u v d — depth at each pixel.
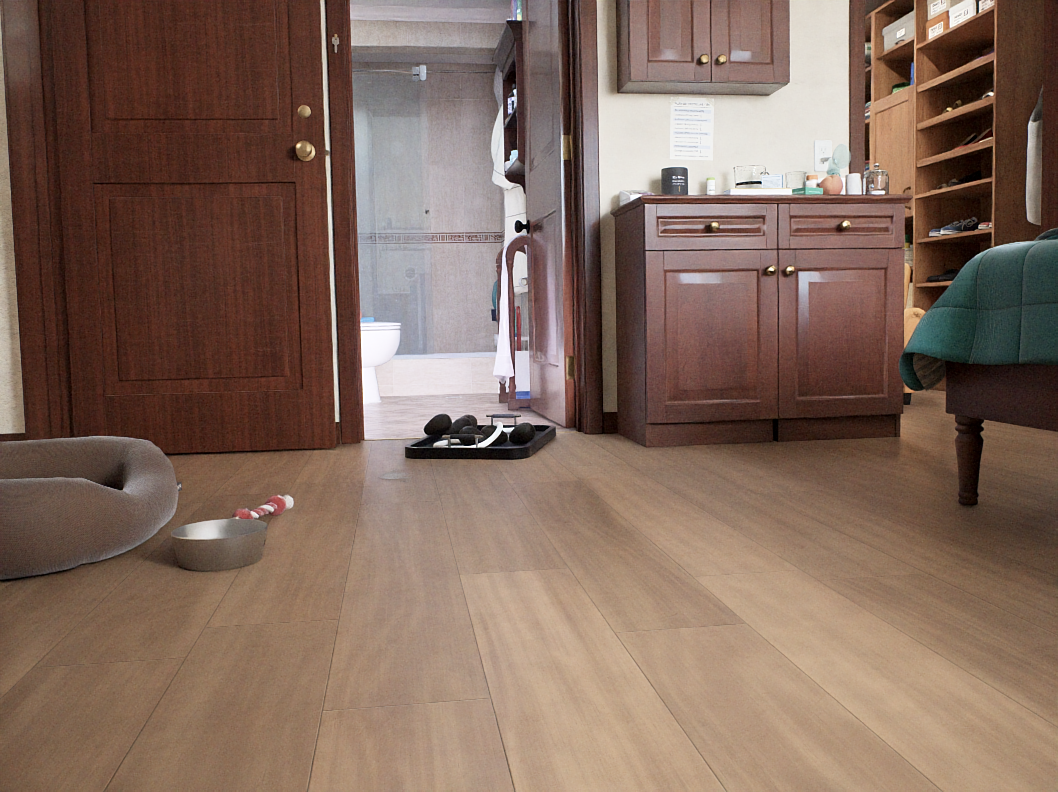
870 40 6.134
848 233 3.160
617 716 1.031
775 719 1.014
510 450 2.914
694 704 1.058
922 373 2.111
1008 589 1.464
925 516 1.995
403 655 1.233
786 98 3.534
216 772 0.920
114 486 2.181
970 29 4.769
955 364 2.089
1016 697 1.056
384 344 4.977
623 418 3.420
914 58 5.130
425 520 2.062
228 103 3.109
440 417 3.260
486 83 6.516
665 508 2.136
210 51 3.090
